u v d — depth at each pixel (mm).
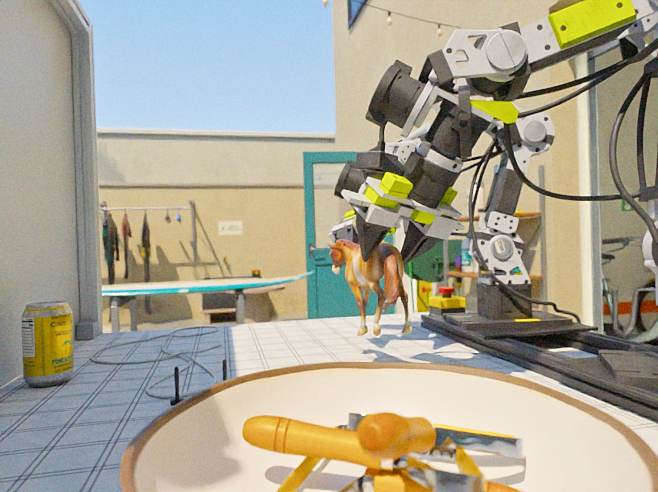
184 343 969
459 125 513
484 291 904
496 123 880
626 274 4555
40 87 874
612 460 291
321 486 362
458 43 513
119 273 6763
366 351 851
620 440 291
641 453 263
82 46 1081
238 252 7133
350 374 466
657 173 559
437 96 558
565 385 622
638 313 4450
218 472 354
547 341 891
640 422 492
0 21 718
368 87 5954
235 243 7124
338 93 7440
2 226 705
